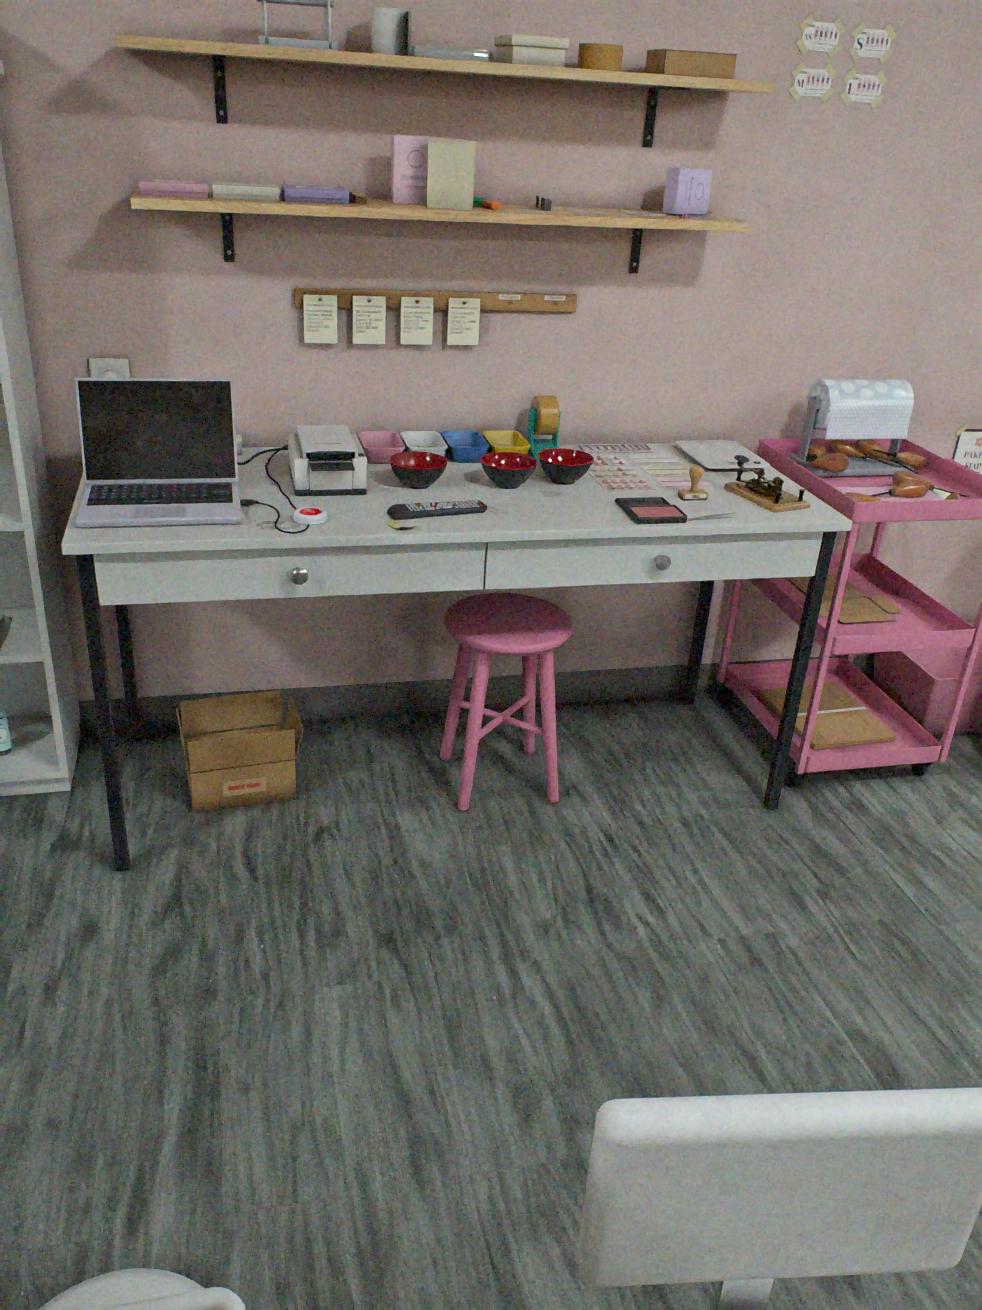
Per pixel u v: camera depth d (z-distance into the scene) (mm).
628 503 2357
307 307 2447
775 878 2461
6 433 2439
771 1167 865
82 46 2154
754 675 3173
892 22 2479
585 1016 2055
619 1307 1563
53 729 2719
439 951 2189
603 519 2266
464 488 2394
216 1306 762
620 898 2367
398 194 2304
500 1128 1821
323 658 2889
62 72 2166
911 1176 885
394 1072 1913
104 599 2070
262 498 2261
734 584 3003
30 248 2294
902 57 2520
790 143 2550
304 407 2574
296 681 2902
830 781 2835
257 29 2207
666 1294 1584
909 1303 1594
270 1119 1812
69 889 2293
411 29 2120
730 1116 850
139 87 2206
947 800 2787
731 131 2508
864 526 3085
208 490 2229
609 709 3107
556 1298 1570
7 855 2380
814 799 2756
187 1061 1909
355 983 2097
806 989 2153
